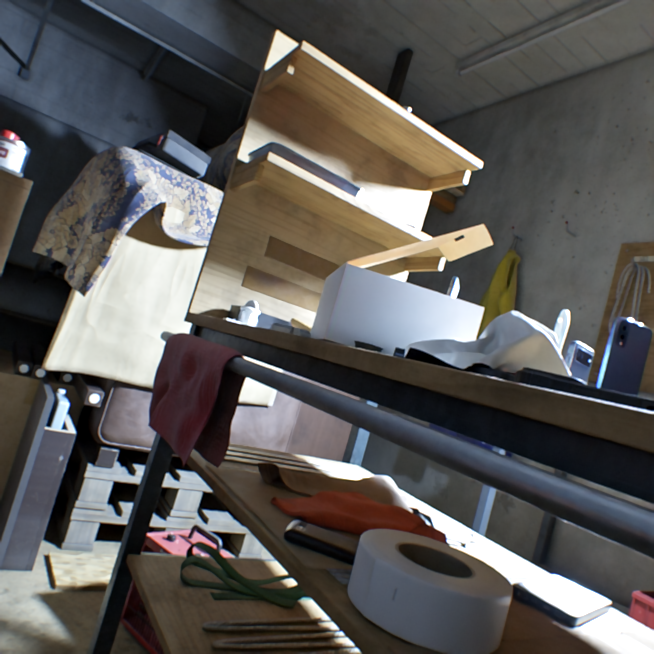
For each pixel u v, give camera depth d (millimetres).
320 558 603
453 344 546
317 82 1082
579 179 2915
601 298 2609
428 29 3132
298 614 978
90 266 1566
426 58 3409
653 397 2280
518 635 544
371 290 649
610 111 2870
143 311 1736
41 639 1253
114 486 2032
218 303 1112
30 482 1513
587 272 2713
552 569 2407
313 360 653
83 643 1283
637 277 2405
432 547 579
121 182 1576
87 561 1659
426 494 3179
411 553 572
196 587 967
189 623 842
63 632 1302
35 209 4475
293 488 857
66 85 4479
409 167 1345
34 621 1312
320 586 531
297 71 1063
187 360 826
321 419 2462
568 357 819
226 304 1121
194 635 812
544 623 599
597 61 2974
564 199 2960
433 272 3697
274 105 1139
